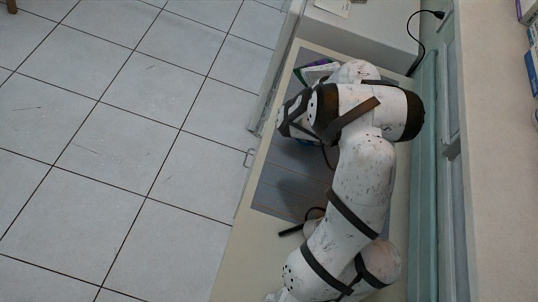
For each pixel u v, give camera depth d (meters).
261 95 2.332
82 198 2.112
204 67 2.820
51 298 1.830
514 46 0.913
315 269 0.882
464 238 1.041
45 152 2.207
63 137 2.280
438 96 1.677
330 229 0.880
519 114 0.783
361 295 0.970
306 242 0.925
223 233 2.176
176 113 2.546
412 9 2.170
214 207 2.248
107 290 1.898
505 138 0.736
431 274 1.206
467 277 0.978
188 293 1.969
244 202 1.391
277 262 1.299
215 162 2.411
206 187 2.305
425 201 1.388
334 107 0.836
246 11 3.263
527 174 0.697
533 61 0.860
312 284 0.883
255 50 3.034
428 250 1.263
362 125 0.841
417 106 0.855
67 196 2.101
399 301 1.321
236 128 2.587
